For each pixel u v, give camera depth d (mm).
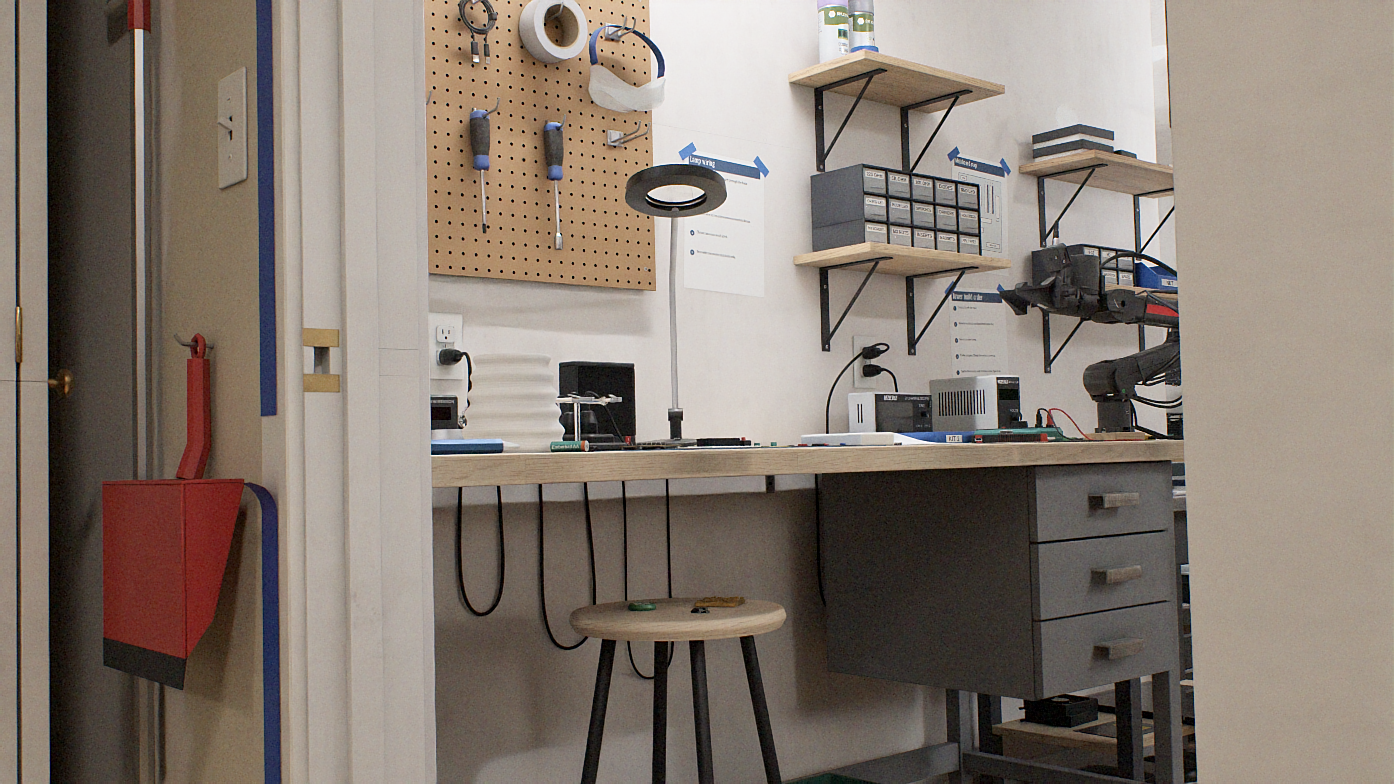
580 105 2510
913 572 2573
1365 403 446
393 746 1313
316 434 1277
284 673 1264
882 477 2635
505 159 2397
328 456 1284
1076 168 3372
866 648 2663
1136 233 3741
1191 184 501
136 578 1392
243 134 1376
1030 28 3474
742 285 2780
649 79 2620
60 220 1874
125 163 1667
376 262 1314
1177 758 2644
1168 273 3502
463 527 2332
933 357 3162
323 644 1272
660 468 1780
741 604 2110
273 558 1281
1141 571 2567
